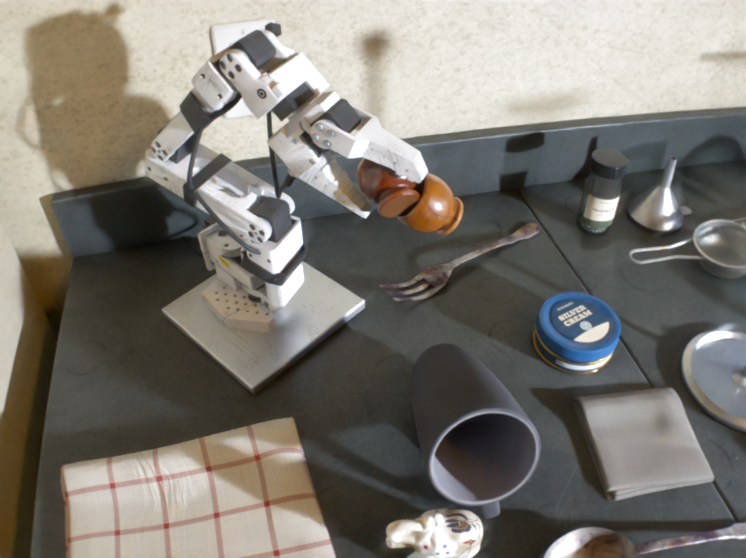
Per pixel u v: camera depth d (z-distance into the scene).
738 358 0.595
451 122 0.767
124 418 0.551
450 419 0.420
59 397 0.566
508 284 0.692
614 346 0.585
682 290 0.683
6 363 0.600
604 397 0.559
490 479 0.461
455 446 0.506
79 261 0.723
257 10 0.613
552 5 0.690
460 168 0.790
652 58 0.772
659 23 0.737
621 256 0.729
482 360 0.609
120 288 0.686
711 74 0.812
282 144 0.471
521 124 0.794
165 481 0.490
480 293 0.681
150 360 0.606
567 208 0.803
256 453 0.514
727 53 0.793
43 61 0.581
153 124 0.666
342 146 0.447
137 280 0.697
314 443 0.536
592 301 0.622
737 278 0.699
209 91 0.456
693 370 0.586
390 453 0.529
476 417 0.531
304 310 0.644
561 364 0.592
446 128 0.771
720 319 0.647
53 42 0.572
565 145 0.807
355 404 0.569
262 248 0.548
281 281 0.571
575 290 0.684
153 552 0.446
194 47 0.621
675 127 0.834
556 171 0.834
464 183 0.808
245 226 0.540
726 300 0.670
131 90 0.632
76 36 0.575
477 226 0.773
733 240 0.727
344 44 0.664
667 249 0.740
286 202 0.556
